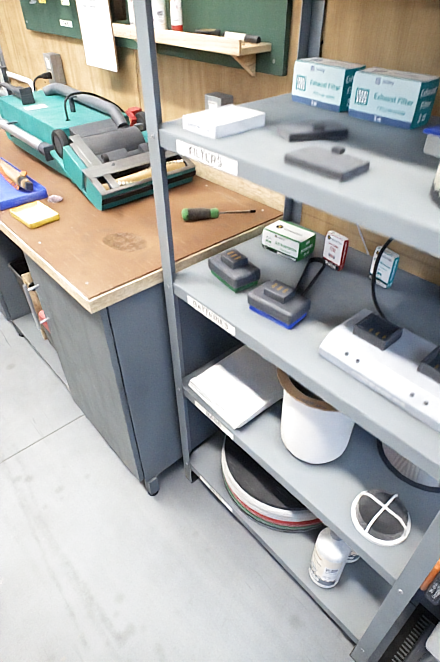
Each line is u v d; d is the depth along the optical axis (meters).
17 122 1.599
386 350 0.779
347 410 0.753
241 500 1.325
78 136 1.330
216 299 0.979
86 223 1.232
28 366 2.056
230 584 1.322
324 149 0.670
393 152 0.698
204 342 1.321
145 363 1.189
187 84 1.370
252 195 1.336
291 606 1.275
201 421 1.531
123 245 1.132
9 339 2.208
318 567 1.147
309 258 1.110
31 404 1.877
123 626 1.241
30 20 1.918
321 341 0.866
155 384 1.262
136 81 1.563
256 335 0.882
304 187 0.615
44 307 1.409
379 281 1.007
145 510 1.505
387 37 0.875
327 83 0.878
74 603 1.288
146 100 0.798
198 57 1.258
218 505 1.516
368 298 0.975
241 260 0.986
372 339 0.784
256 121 0.804
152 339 1.162
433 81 0.758
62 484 1.585
